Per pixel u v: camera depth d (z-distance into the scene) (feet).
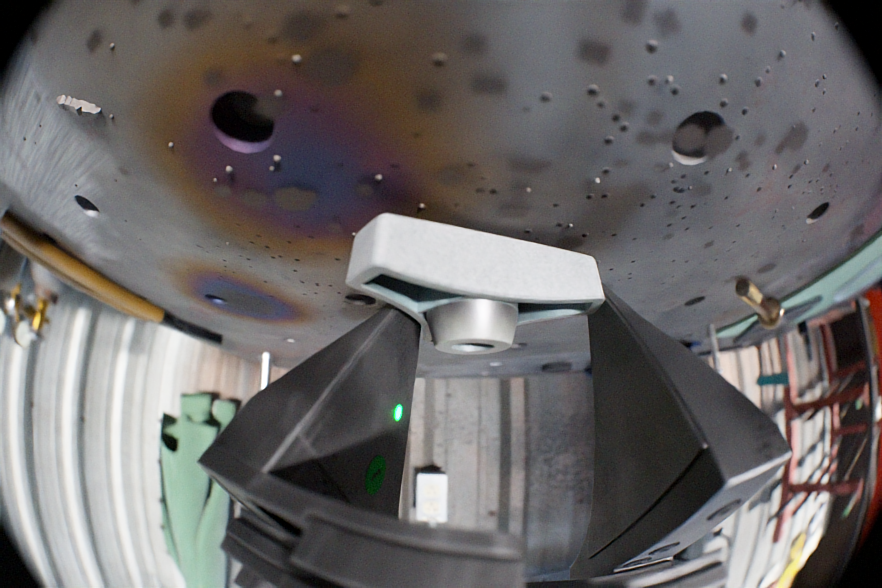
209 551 1.026
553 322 0.541
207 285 0.392
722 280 0.325
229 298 0.450
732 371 1.924
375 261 0.183
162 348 2.255
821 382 1.442
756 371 1.862
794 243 0.182
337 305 0.469
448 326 0.243
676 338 0.741
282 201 0.213
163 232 0.236
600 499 0.200
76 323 1.212
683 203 0.190
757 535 0.928
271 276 0.362
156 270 0.329
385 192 0.216
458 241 0.233
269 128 0.171
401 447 0.277
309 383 0.179
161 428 1.341
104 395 1.494
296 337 0.724
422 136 0.165
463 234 0.239
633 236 0.252
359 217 0.247
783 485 0.996
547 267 0.245
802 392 1.510
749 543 0.943
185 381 2.119
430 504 1.541
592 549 0.182
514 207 0.230
